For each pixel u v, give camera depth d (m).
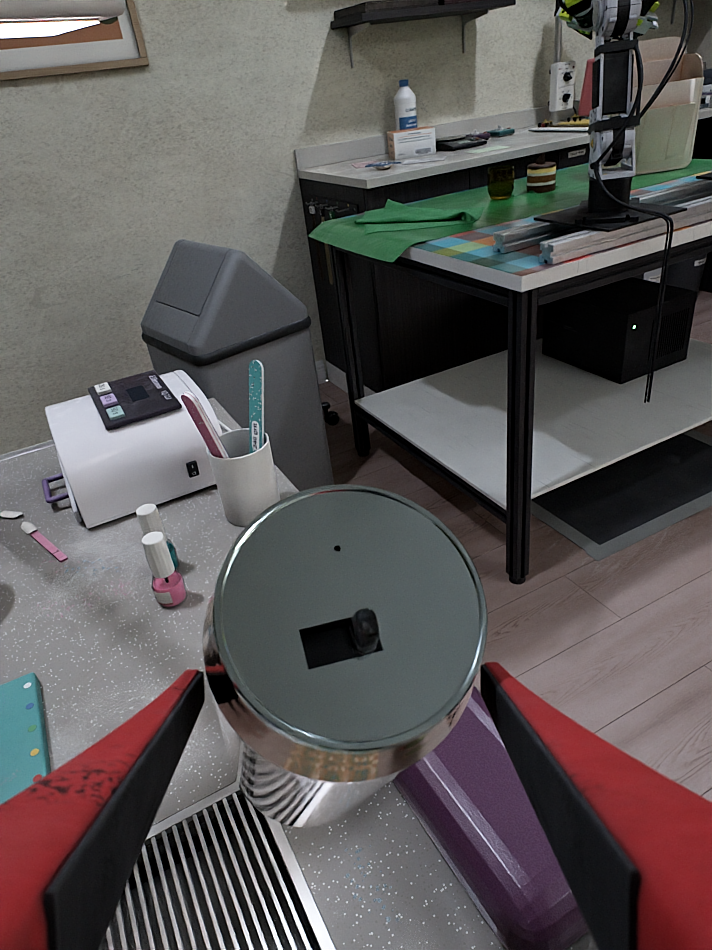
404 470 2.298
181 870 0.477
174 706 0.137
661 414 1.960
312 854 0.439
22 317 2.358
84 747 0.532
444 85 2.734
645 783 0.099
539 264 1.353
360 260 2.372
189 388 0.876
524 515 1.636
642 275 2.951
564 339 2.320
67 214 2.290
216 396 1.758
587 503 2.012
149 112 2.279
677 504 1.959
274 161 2.540
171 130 2.333
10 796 0.484
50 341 2.434
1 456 2.517
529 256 1.414
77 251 2.352
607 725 1.356
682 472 2.097
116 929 0.449
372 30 2.512
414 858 0.429
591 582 1.718
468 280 1.470
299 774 0.147
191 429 0.821
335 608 0.148
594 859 0.090
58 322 2.419
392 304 2.402
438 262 1.532
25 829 0.089
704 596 1.633
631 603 1.640
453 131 2.819
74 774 0.105
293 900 0.449
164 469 0.812
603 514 1.956
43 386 2.487
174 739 0.132
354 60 2.526
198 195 2.463
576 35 2.925
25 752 0.515
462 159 2.292
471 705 0.458
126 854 0.102
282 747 0.142
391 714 0.137
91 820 0.093
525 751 0.123
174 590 0.655
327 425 2.663
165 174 2.381
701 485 2.027
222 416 1.042
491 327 2.667
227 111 2.391
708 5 3.073
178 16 2.205
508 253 1.455
